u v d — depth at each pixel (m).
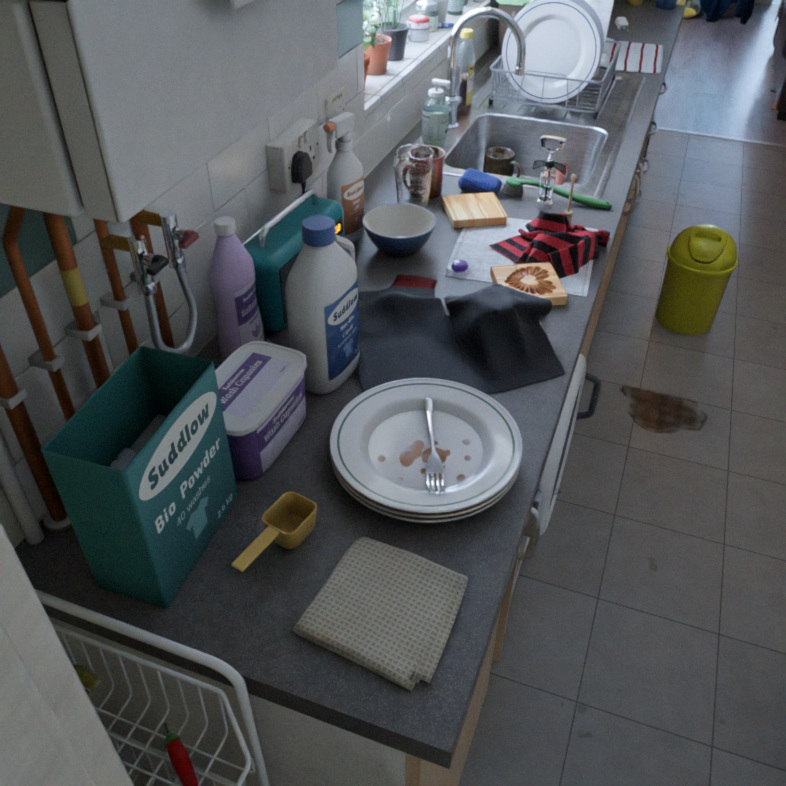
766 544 2.124
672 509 2.222
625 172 1.858
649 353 2.802
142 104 0.549
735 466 2.358
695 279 2.733
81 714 0.131
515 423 1.094
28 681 0.106
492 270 1.460
